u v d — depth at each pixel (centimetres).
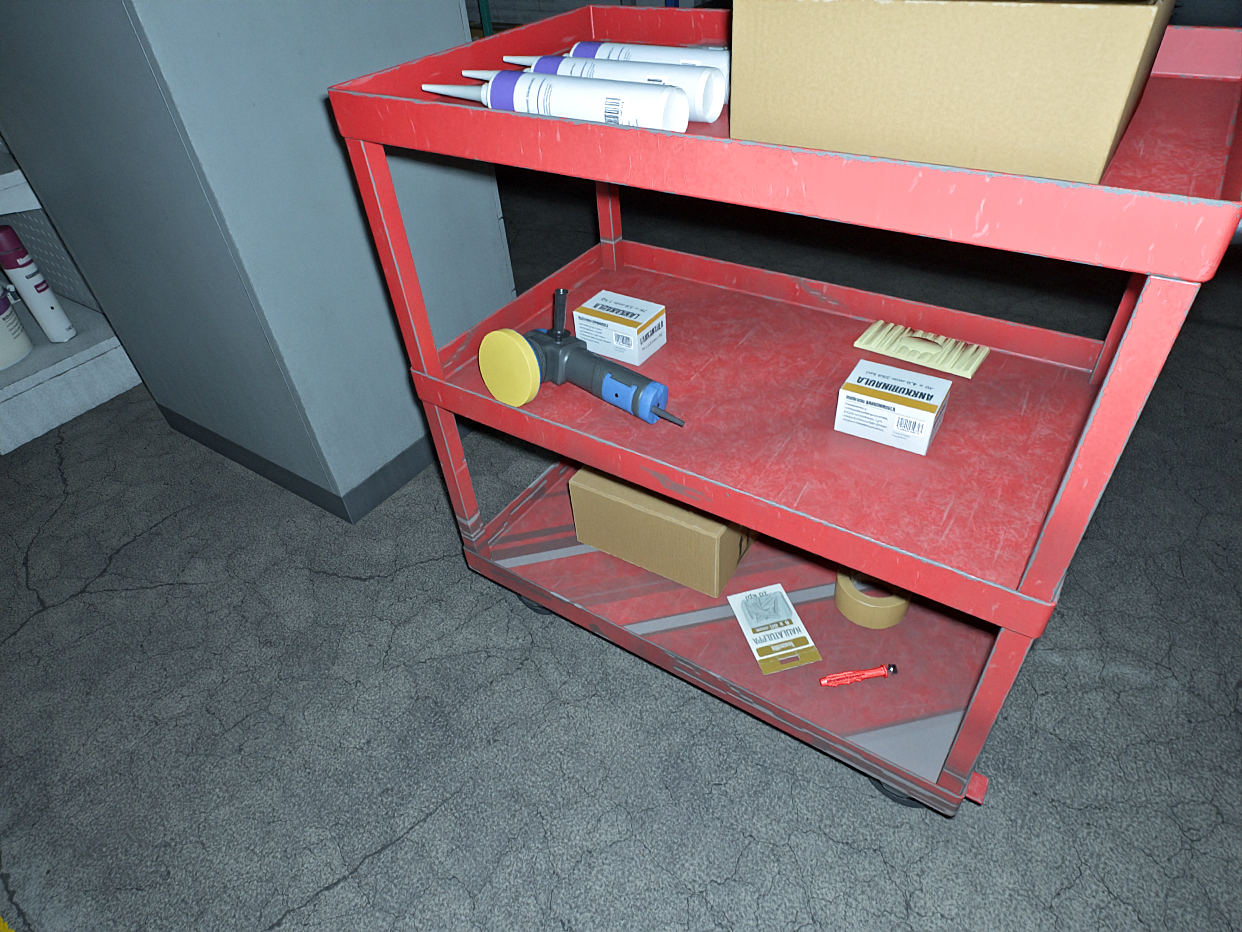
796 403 96.2
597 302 108.3
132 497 167.9
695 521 110.5
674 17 101.3
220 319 134.7
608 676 123.5
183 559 151.5
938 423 88.2
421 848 104.1
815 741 96.5
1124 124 58.2
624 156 62.2
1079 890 94.5
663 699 119.5
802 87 61.7
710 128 73.3
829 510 80.9
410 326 95.2
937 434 89.5
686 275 124.9
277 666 129.5
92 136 122.2
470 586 140.7
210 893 101.4
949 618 111.1
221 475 171.8
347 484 150.8
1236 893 93.1
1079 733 110.4
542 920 96.1
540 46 101.5
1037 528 76.8
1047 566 62.3
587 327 106.9
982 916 93.0
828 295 112.1
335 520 157.4
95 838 108.3
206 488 168.6
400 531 153.5
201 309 136.8
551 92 72.8
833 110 61.3
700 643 110.6
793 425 92.7
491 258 164.7
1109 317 198.1
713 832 103.1
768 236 251.9
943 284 218.1
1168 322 47.0
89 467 177.7
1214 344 185.2
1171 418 164.5
